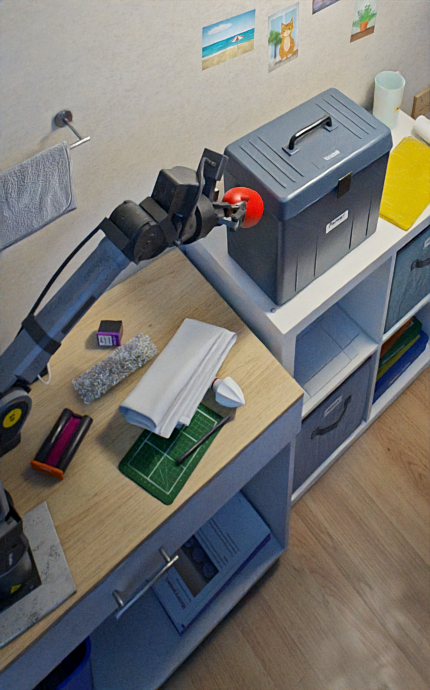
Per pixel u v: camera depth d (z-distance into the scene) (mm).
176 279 1696
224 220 1248
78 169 1458
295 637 1802
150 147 1582
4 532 1080
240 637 1791
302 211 1479
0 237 1260
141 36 1430
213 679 1724
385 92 2035
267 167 1492
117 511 1297
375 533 2002
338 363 1937
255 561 1852
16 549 1109
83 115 1409
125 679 1647
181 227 1145
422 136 2075
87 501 1306
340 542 1976
